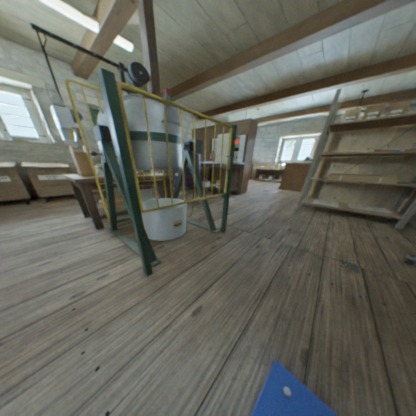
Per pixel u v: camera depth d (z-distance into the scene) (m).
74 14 1.389
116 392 0.389
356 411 0.369
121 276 0.789
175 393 0.390
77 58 2.081
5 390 0.389
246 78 2.572
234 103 3.609
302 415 0.354
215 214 1.816
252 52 1.893
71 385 0.400
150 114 0.782
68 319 0.567
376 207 1.769
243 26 1.614
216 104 3.703
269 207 2.185
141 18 1.282
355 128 1.702
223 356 0.468
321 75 2.440
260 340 0.514
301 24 1.542
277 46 1.719
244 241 1.185
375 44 1.808
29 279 0.757
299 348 0.493
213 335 0.525
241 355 0.472
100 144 0.782
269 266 0.894
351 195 2.030
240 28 1.639
